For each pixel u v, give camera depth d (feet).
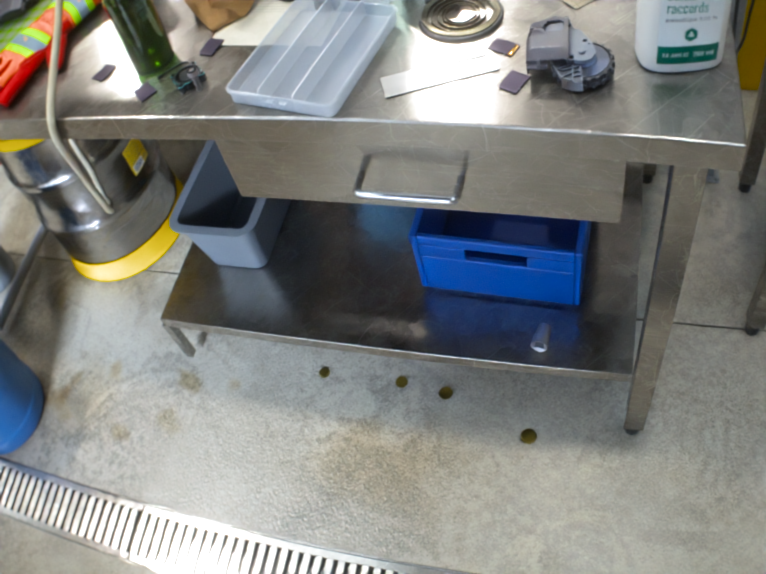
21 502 4.773
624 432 4.721
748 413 4.683
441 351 4.459
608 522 4.388
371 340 4.550
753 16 5.674
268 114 2.658
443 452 4.776
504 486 4.601
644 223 5.658
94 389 5.282
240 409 5.087
